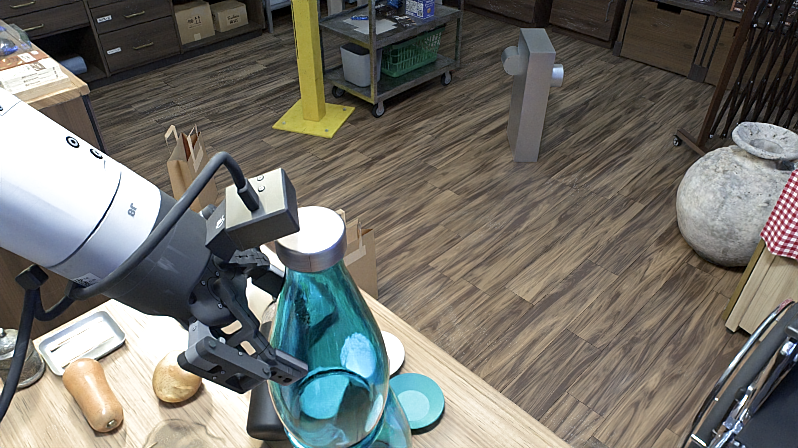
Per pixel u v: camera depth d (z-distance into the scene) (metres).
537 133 3.007
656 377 2.046
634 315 2.271
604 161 3.122
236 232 0.366
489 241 2.614
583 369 2.073
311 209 0.429
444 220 2.731
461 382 0.952
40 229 0.316
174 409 0.913
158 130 3.380
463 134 3.342
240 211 0.371
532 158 3.101
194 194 0.327
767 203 2.174
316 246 0.401
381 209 2.797
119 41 3.720
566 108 3.584
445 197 2.871
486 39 4.440
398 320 1.055
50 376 0.961
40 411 0.910
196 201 2.616
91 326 1.036
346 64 3.423
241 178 0.353
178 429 0.885
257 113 3.537
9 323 1.970
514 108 3.117
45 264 0.338
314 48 3.177
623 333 2.201
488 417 0.902
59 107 1.777
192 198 0.326
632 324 2.236
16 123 0.303
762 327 1.474
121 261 0.345
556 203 2.833
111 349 0.989
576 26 4.332
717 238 2.301
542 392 1.999
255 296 1.068
